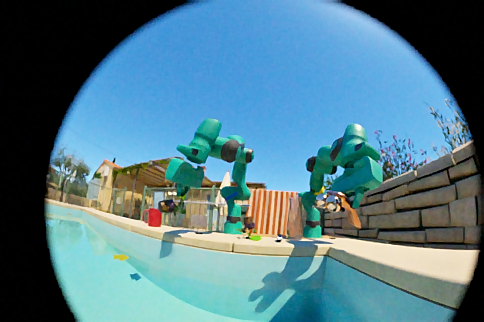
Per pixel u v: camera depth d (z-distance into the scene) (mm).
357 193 256
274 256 423
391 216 684
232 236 591
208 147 406
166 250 425
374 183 211
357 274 238
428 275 61
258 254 427
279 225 1964
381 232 779
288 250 425
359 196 258
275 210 2002
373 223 893
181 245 428
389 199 717
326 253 421
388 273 146
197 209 7288
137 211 5767
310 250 424
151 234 433
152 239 431
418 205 430
